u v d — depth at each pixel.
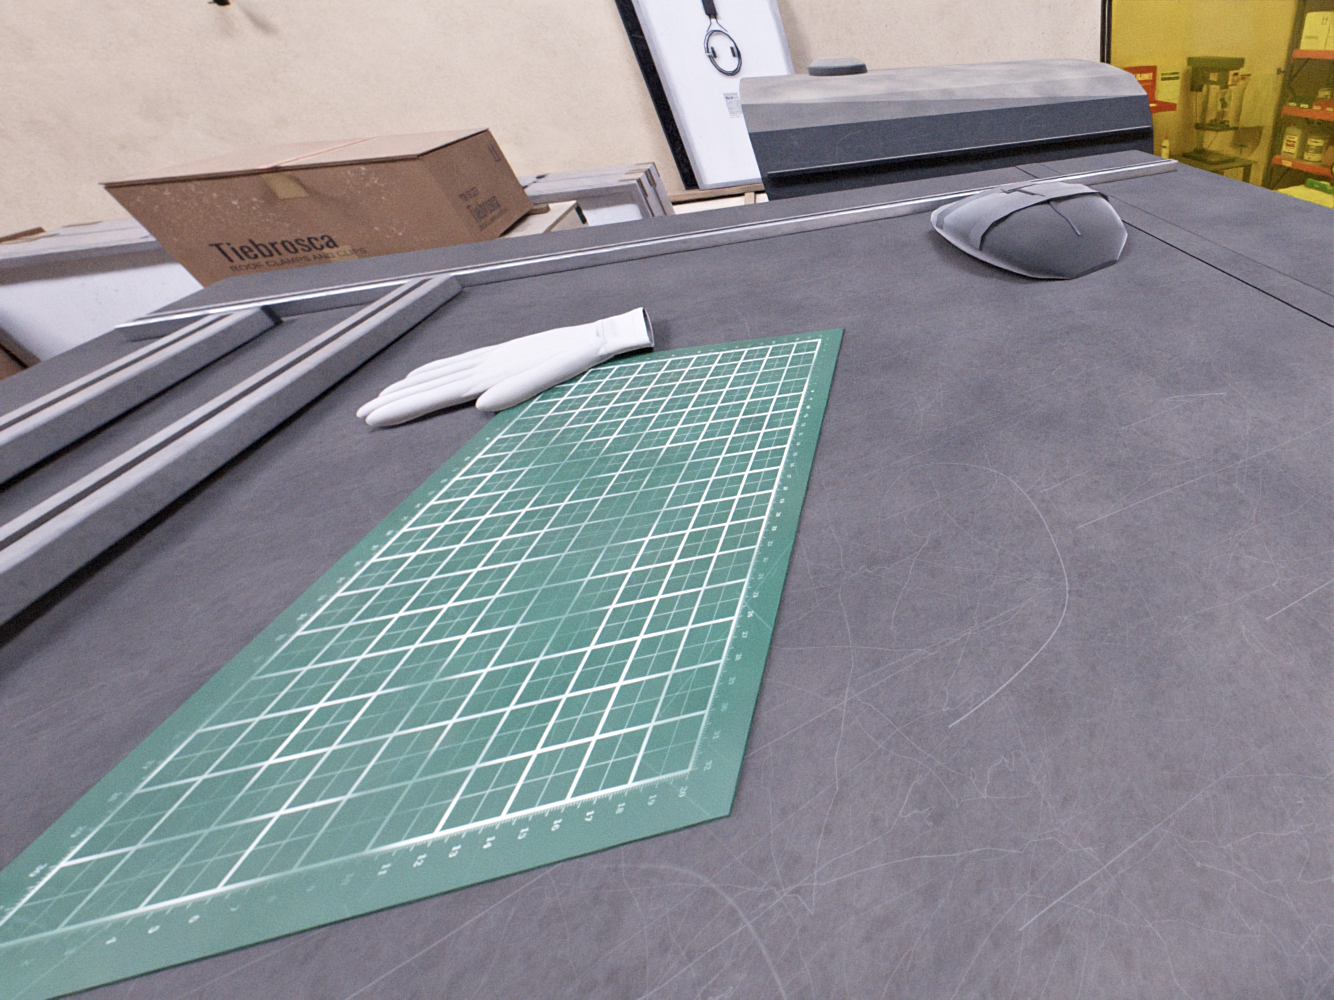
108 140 2.184
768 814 0.229
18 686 0.286
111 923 0.204
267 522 0.381
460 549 0.351
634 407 0.481
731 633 0.296
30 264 1.529
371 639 0.300
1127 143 1.988
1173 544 0.341
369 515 0.383
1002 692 0.268
